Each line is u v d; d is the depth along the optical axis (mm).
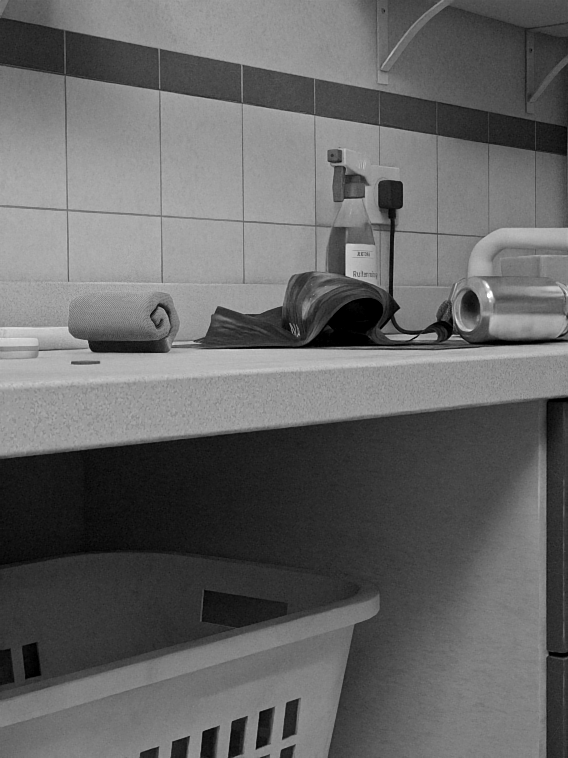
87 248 1628
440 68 2182
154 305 1242
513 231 2006
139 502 1565
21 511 1551
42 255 1577
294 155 1912
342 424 1384
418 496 1332
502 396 1141
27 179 1558
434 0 2152
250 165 1843
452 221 2215
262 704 1164
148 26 1698
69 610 1451
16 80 1543
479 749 1301
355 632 1385
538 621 1257
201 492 1506
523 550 1264
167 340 1260
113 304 1250
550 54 2442
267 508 1449
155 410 838
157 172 1713
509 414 1267
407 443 1337
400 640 1352
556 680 1262
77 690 971
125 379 819
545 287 1407
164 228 1724
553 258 1472
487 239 2031
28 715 938
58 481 1591
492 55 2297
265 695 1165
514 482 1266
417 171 2137
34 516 1565
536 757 1264
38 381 772
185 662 1053
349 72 2005
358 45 2020
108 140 1650
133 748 1051
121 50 1662
